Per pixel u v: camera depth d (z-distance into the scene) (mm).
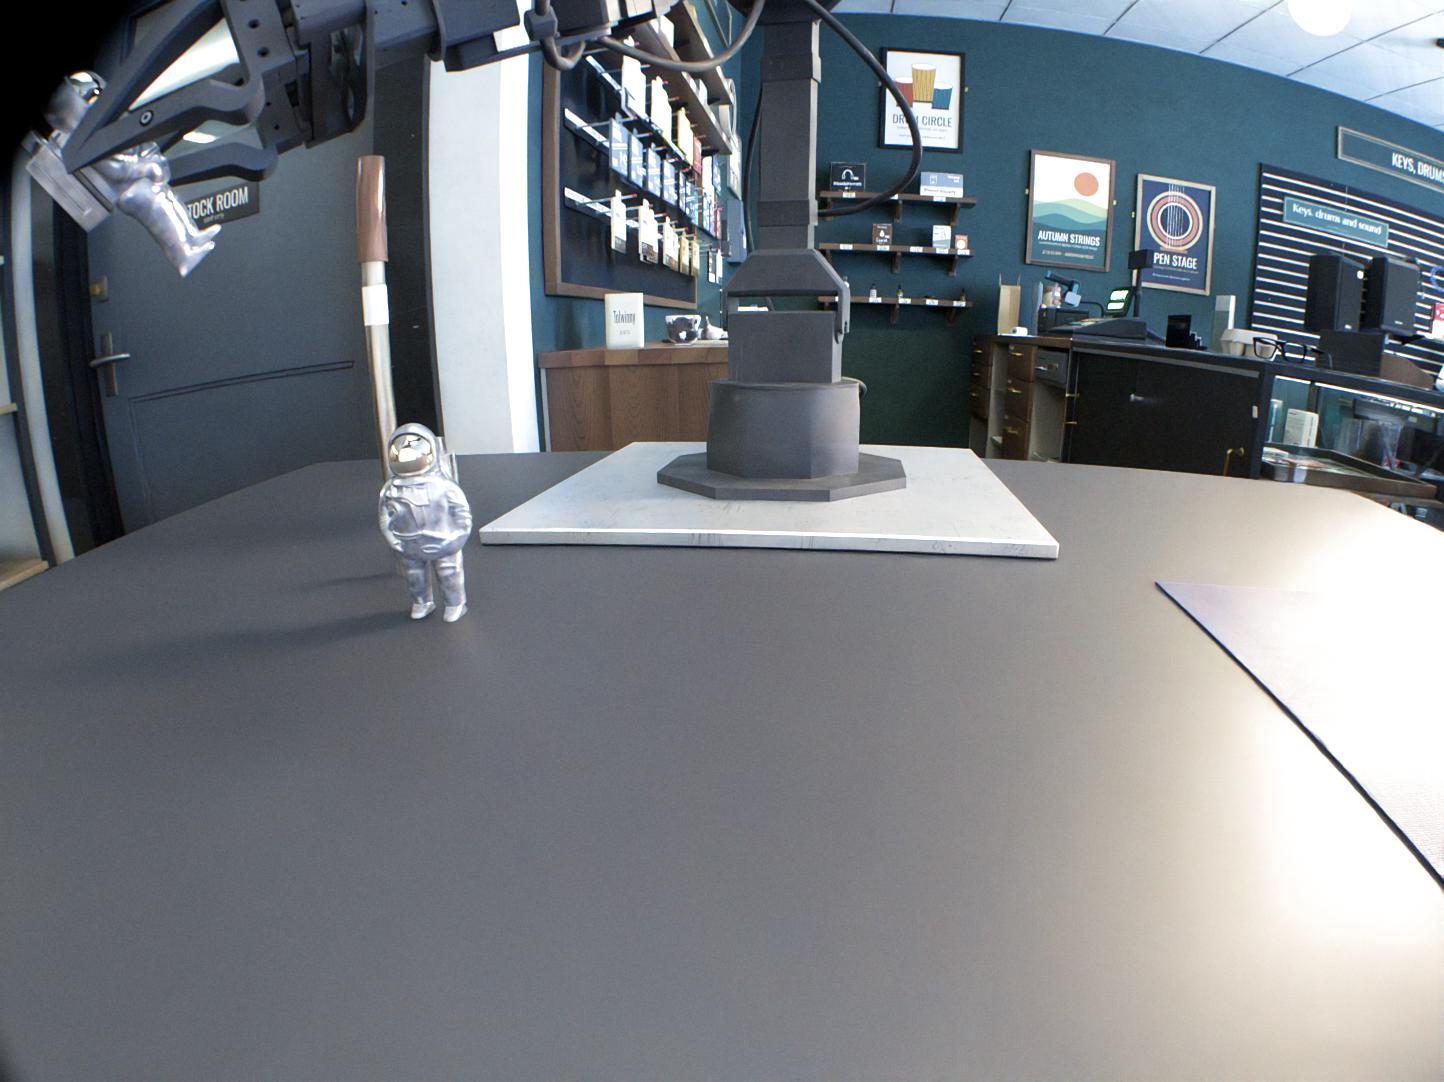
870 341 4203
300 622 349
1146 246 3876
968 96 3582
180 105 147
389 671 299
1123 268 3950
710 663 313
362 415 1303
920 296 4085
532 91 1115
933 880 192
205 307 1198
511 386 1222
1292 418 1823
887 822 215
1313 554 505
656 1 263
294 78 173
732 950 168
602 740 254
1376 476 1563
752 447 566
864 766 243
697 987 157
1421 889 174
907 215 3893
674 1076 135
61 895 151
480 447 1257
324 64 178
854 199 3762
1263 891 181
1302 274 3846
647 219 1500
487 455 829
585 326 1580
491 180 1063
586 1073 134
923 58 3489
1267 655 325
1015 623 360
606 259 1617
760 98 541
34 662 291
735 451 576
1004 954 167
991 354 3714
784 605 377
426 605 359
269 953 151
